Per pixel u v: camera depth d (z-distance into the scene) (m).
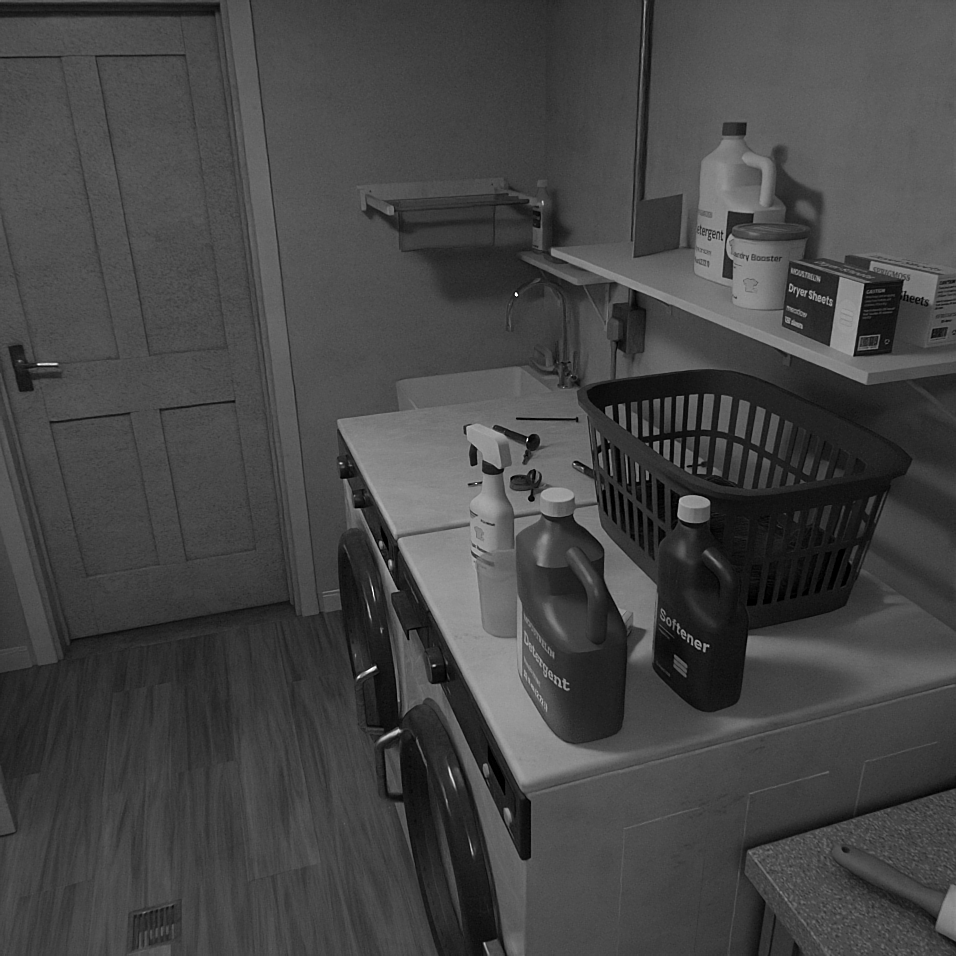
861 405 1.618
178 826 2.310
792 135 1.693
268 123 2.573
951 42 1.321
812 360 1.274
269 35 2.487
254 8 2.451
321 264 2.773
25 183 2.550
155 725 2.686
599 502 1.661
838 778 1.251
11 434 2.749
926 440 1.481
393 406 3.029
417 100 2.673
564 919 1.187
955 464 1.429
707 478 1.711
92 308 2.732
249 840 2.261
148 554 3.093
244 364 2.927
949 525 1.460
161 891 2.122
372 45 2.577
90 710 2.760
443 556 1.591
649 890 1.216
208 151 2.650
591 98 2.482
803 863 1.037
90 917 2.060
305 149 2.630
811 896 0.995
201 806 2.374
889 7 1.423
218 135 2.642
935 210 1.394
